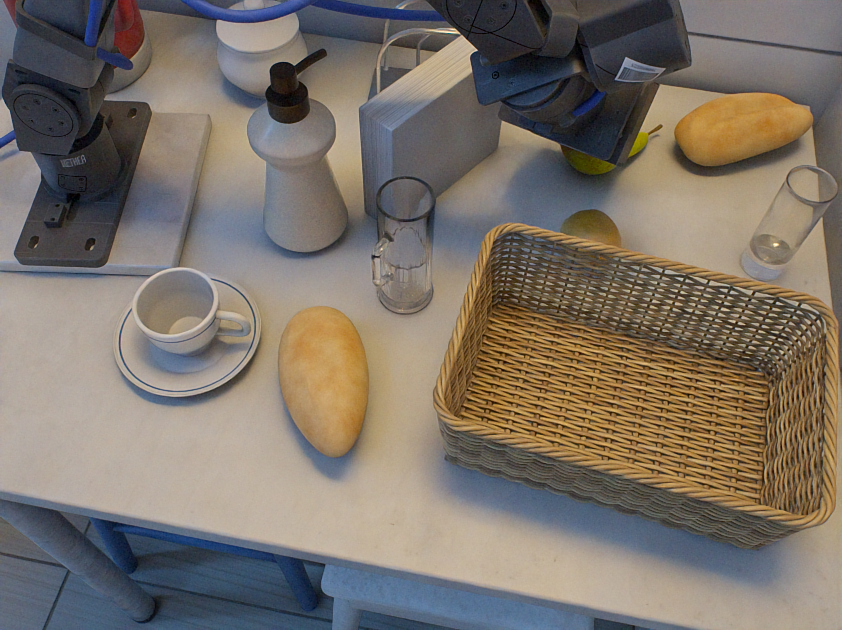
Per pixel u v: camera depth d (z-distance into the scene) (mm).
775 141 735
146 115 745
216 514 564
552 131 599
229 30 741
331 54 834
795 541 563
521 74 540
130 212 693
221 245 694
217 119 778
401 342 645
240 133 768
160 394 598
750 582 547
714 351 647
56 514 882
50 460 583
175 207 698
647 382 624
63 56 551
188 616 1238
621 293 617
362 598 830
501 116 656
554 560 552
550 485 557
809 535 566
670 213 726
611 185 743
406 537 558
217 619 1237
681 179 750
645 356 637
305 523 562
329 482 579
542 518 568
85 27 532
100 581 1034
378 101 619
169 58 825
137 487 573
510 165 754
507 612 820
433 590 830
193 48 834
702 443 597
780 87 811
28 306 655
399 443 597
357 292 670
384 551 552
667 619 532
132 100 790
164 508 565
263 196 726
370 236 703
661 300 610
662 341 651
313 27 857
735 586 545
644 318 628
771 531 502
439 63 644
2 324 645
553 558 552
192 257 686
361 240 701
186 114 761
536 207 726
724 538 543
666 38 497
